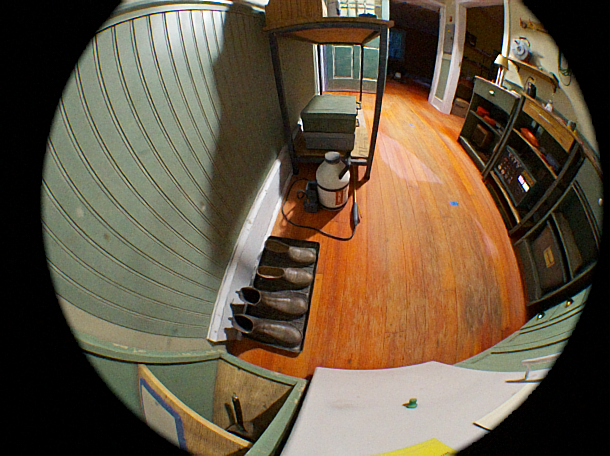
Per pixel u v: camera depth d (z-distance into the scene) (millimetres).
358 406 131
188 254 312
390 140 1272
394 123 1513
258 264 652
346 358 408
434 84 1974
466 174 985
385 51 421
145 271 174
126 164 135
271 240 679
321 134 863
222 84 345
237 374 278
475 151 1071
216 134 385
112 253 101
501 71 481
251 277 608
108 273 81
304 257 646
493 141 963
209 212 398
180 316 239
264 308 538
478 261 561
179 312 240
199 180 349
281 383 277
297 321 506
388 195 882
